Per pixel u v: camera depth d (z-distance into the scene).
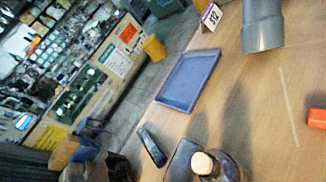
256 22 0.185
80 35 4.622
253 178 0.153
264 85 0.200
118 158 0.282
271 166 0.148
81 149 2.003
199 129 0.229
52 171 2.004
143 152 0.282
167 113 0.300
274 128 0.165
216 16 0.362
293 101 0.167
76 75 2.149
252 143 0.171
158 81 2.181
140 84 2.538
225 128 0.202
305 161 0.135
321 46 0.180
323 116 0.132
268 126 0.170
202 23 0.360
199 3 2.300
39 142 2.034
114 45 2.409
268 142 0.161
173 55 2.328
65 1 4.020
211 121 0.222
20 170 1.891
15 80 3.761
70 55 4.364
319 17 0.202
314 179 0.126
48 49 4.016
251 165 0.160
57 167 1.854
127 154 0.311
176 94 0.310
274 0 0.178
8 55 3.716
